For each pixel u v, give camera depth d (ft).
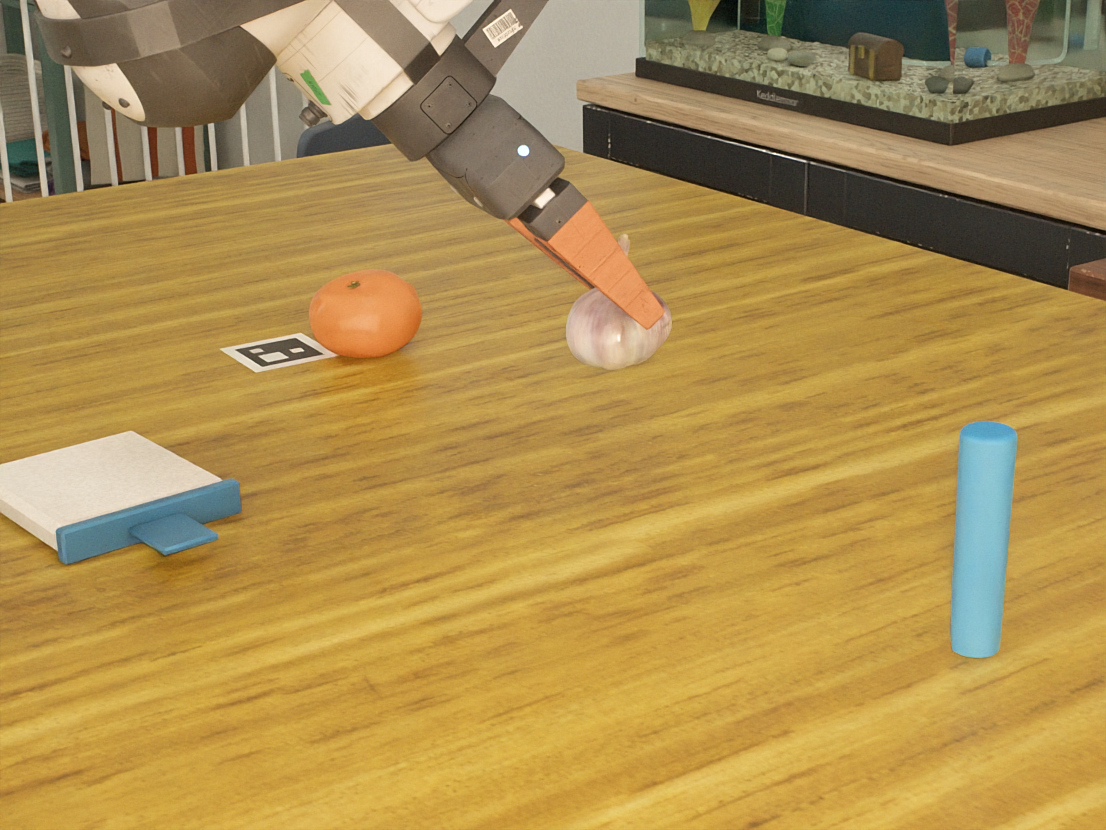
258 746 2.426
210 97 2.543
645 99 6.973
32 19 15.965
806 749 2.396
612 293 3.029
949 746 2.397
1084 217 5.385
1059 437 3.420
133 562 2.972
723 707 2.502
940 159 5.885
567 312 4.200
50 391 3.753
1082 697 2.511
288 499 3.205
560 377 3.782
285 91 12.324
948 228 5.841
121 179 12.688
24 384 3.796
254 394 3.716
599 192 5.275
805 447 3.394
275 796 2.312
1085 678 2.561
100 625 2.763
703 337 4.013
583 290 4.362
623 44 13.084
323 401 3.670
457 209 5.117
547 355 3.915
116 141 12.599
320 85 2.933
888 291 4.313
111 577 2.920
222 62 2.517
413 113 2.966
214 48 2.500
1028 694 2.521
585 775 2.346
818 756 2.379
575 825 2.239
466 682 2.580
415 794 2.311
